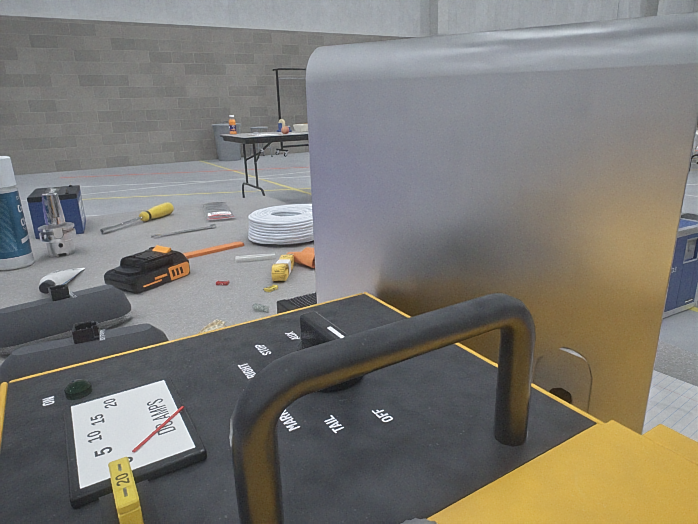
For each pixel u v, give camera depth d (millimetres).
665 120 215
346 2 10924
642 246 233
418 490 149
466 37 255
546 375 273
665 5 16939
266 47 10106
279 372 112
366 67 276
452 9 12375
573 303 255
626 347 249
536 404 189
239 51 9848
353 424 180
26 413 192
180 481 155
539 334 268
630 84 217
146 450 163
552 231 250
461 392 198
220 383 209
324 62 289
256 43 9982
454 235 276
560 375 269
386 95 273
